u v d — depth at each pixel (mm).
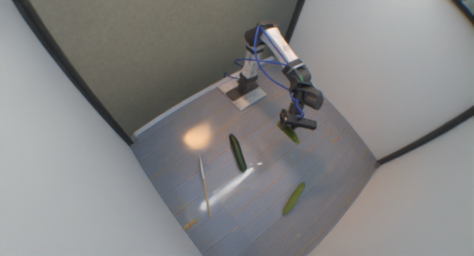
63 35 485
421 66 399
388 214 501
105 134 518
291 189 854
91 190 226
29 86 164
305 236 795
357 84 772
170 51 970
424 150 525
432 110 451
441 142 419
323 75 933
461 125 312
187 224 799
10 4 110
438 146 429
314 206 833
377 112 757
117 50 745
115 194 310
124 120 1220
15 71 131
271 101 995
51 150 171
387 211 519
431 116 470
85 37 570
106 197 263
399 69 509
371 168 905
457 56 210
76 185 192
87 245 145
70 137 247
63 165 184
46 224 107
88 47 622
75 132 280
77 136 280
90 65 708
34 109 162
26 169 112
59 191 150
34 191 111
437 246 214
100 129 488
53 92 249
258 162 886
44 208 114
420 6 230
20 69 146
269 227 802
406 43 401
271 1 974
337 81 875
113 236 207
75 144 254
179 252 456
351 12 524
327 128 960
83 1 422
